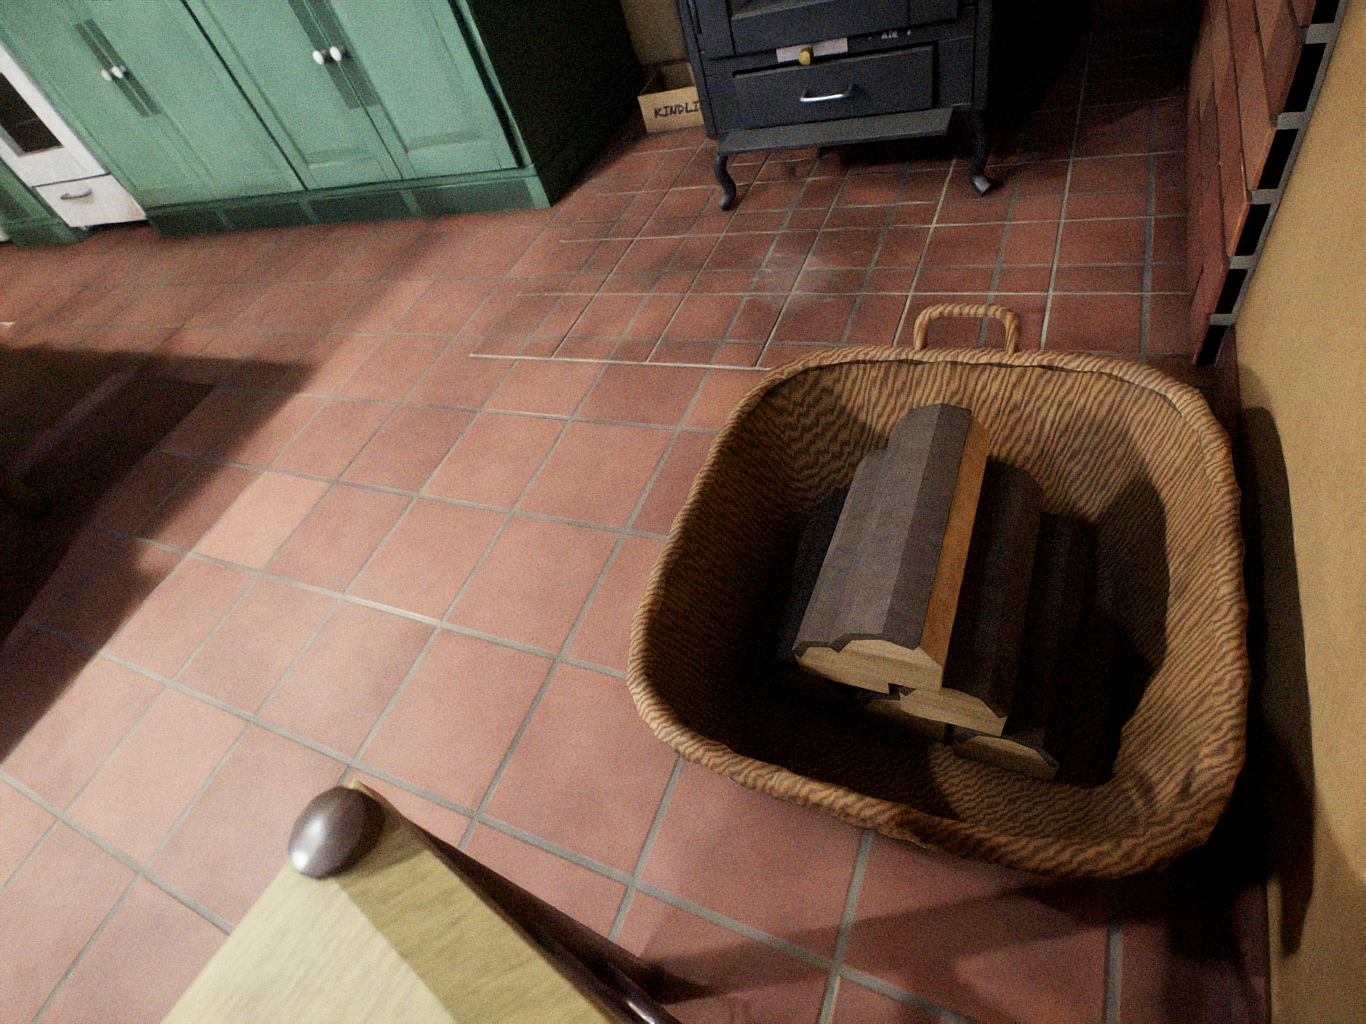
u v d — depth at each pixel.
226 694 0.995
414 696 0.903
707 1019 0.601
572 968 0.391
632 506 1.009
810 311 1.173
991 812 0.634
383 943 0.264
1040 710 0.608
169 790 0.915
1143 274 1.016
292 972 0.266
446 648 0.938
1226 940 0.541
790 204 1.409
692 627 0.707
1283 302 0.664
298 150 1.894
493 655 0.910
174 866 0.840
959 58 1.099
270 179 2.020
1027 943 0.574
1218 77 0.969
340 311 1.683
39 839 0.922
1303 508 0.542
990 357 0.725
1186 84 1.295
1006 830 0.622
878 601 0.542
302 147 1.880
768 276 1.270
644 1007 0.482
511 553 1.016
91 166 2.310
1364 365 0.474
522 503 1.077
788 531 0.872
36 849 0.913
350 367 1.496
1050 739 0.600
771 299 1.224
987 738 0.617
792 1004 0.591
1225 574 0.518
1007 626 0.595
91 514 1.410
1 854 0.923
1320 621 0.482
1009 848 0.446
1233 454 0.738
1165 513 0.661
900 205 1.300
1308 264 0.611
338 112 1.739
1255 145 0.716
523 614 0.939
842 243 1.274
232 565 1.178
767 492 0.837
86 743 1.010
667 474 1.031
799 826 0.679
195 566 1.205
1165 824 0.434
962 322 1.055
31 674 1.143
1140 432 0.685
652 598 0.649
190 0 1.648
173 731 0.978
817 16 1.107
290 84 1.729
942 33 1.082
